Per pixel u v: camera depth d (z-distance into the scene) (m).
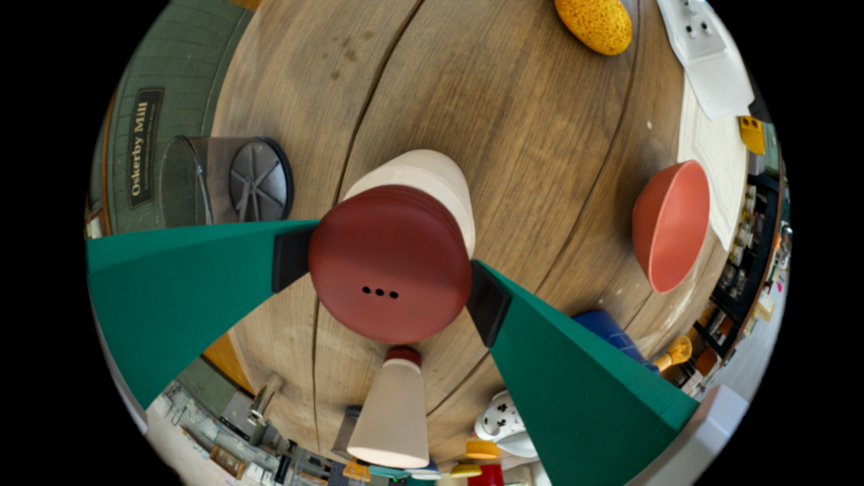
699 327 1.006
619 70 0.100
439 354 0.199
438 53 0.110
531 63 0.109
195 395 1.169
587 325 0.162
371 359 0.206
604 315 0.168
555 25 0.094
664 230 0.136
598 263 0.161
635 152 0.125
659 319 0.196
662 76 0.091
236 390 1.857
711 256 0.159
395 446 0.094
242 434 1.305
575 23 0.080
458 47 0.108
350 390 0.236
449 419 0.261
